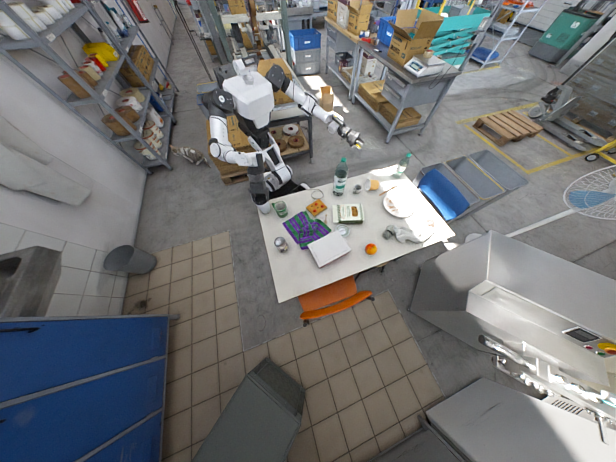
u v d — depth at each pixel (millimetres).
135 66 2253
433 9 3536
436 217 1150
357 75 2863
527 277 872
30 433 627
